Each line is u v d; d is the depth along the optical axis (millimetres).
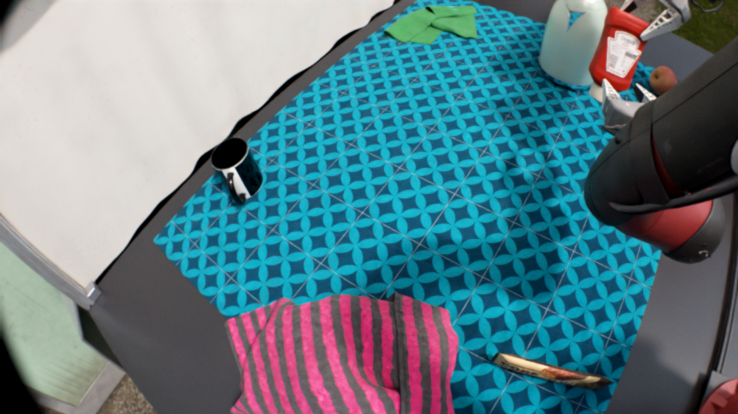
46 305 749
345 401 413
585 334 561
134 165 670
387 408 429
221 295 631
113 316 591
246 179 726
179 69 680
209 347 570
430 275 647
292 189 769
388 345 500
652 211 275
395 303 577
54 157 479
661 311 565
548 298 607
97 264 636
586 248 657
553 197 728
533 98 900
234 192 687
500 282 631
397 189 757
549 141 815
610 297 595
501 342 568
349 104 912
